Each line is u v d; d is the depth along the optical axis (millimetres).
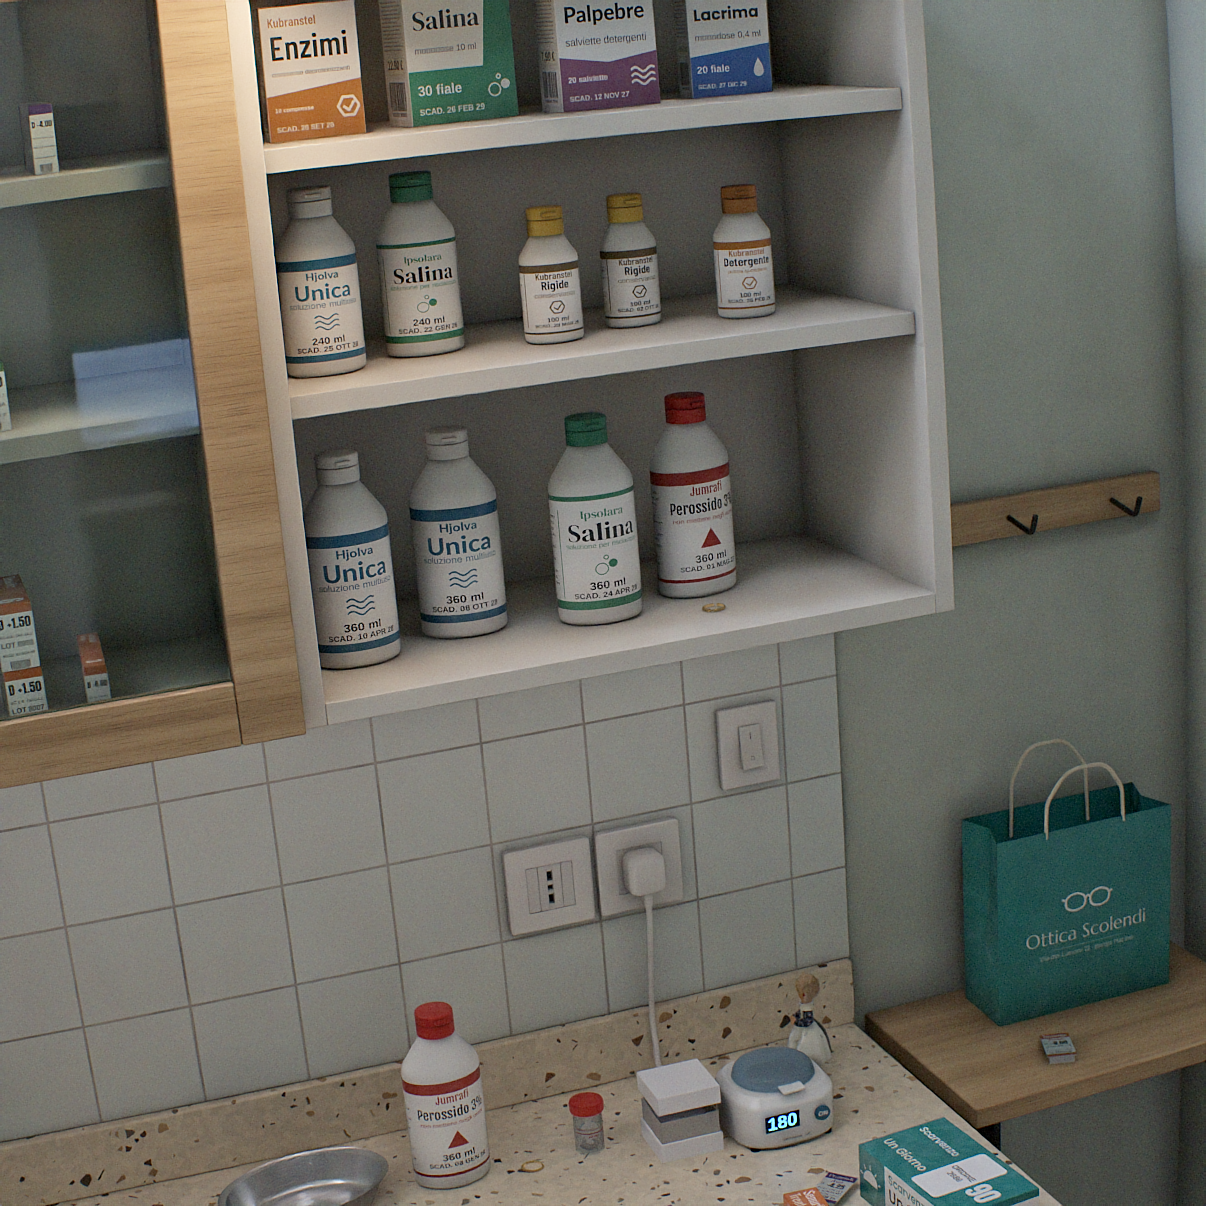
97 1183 1991
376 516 1763
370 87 1865
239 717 1656
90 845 1929
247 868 1984
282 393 1632
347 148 1619
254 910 1995
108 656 1873
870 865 2212
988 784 2239
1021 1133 2358
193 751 1649
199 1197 1983
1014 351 2139
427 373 1695
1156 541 2245
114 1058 1980
